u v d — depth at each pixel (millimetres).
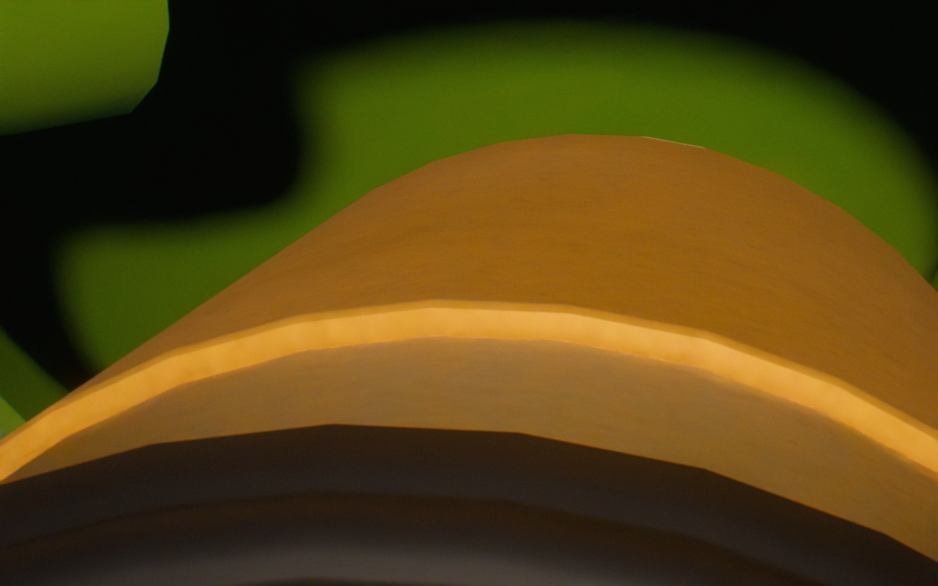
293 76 306
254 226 282
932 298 144
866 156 274
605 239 115
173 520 75
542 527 74
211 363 99
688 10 317
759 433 90
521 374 92
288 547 74
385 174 296
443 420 84
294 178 291
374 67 312
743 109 295
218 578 74
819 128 284
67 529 77
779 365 97
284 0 318
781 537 75
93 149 276
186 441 78
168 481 77
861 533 77
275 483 76
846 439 95
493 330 98
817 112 287
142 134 284
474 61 316
